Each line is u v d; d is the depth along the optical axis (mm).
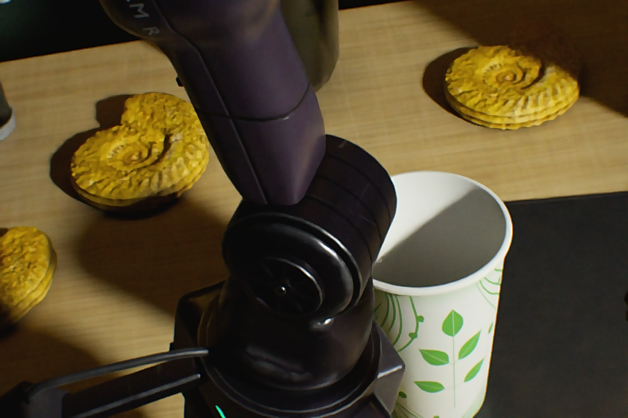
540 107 848
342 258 451
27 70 958
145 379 515
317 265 450
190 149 846
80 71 950
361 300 497
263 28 414
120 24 410
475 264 666
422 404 657
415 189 656
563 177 820
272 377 498
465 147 849
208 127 440
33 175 869
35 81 947
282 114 430
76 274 797
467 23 949
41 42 1751
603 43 917
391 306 608
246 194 453
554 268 750
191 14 396
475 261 665
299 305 462
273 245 450
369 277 504
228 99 427
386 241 668
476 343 635
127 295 780
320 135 451
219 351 519
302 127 437
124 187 827
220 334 508
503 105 851
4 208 848
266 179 445
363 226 458
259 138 434
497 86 871
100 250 811
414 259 679
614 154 831
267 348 495
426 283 687
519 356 705
